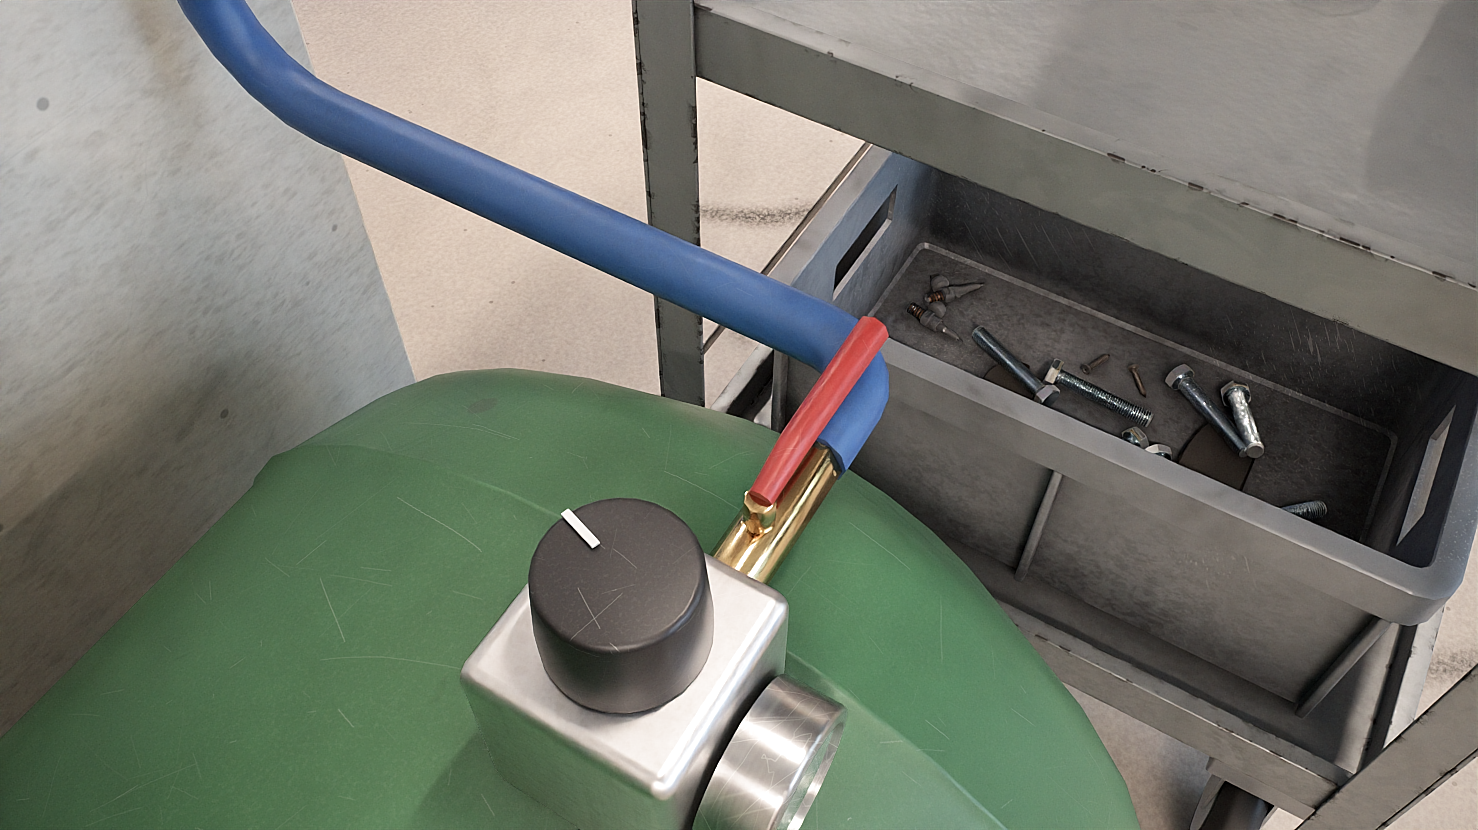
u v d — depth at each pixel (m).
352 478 0.422
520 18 1.493
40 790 0.359
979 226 0.924
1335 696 0.755
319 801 0.331
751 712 0.297
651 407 0.435
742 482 0.406
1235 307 0.852
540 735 0.283
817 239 0.751
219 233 0.565
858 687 0.368
